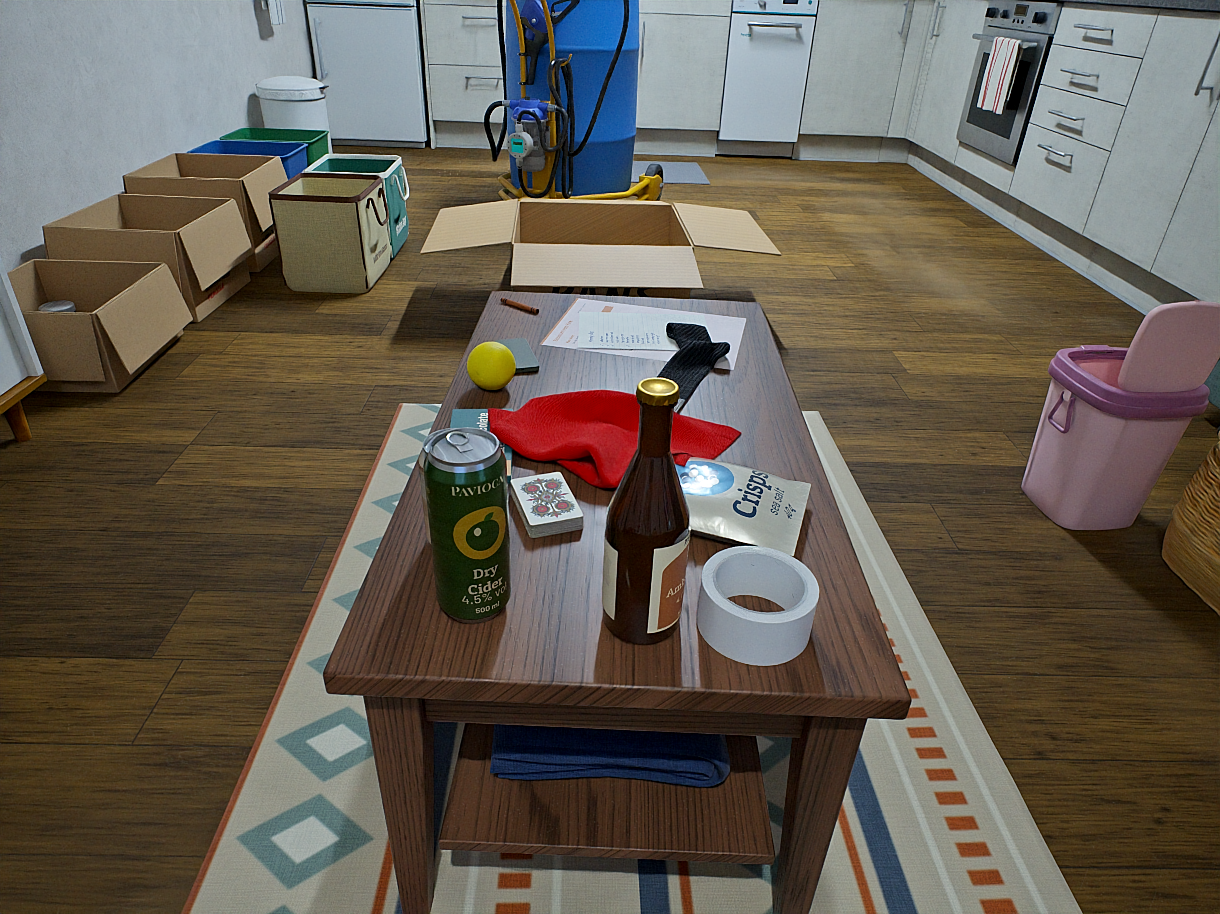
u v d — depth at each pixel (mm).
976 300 2639
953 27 3890
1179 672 1225
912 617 1299
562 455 901
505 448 927
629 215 2569
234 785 1000
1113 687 1193
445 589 671
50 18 2212
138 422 1761
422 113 4350
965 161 3727
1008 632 1287
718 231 2321
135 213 2448
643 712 705
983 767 1054
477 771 865
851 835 967
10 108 2070
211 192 2476
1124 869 946
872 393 2016
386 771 734
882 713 646
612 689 640
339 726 1077
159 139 2778
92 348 1798
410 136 4399
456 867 916
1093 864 950
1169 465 1761
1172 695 1184
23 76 2114
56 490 1529
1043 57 3080
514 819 818
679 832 812
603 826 815
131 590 1298
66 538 1406
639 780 863
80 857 914
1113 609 1345
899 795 1017
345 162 2850
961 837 970
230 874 896
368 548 1402
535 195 2990
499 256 2858
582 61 2896
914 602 1331
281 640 1215
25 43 2118
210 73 3131
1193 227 2297
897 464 1723
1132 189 2562
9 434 1698
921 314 2509
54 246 2127
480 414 995
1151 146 2480
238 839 932
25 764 1015
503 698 648
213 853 916
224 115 3258
